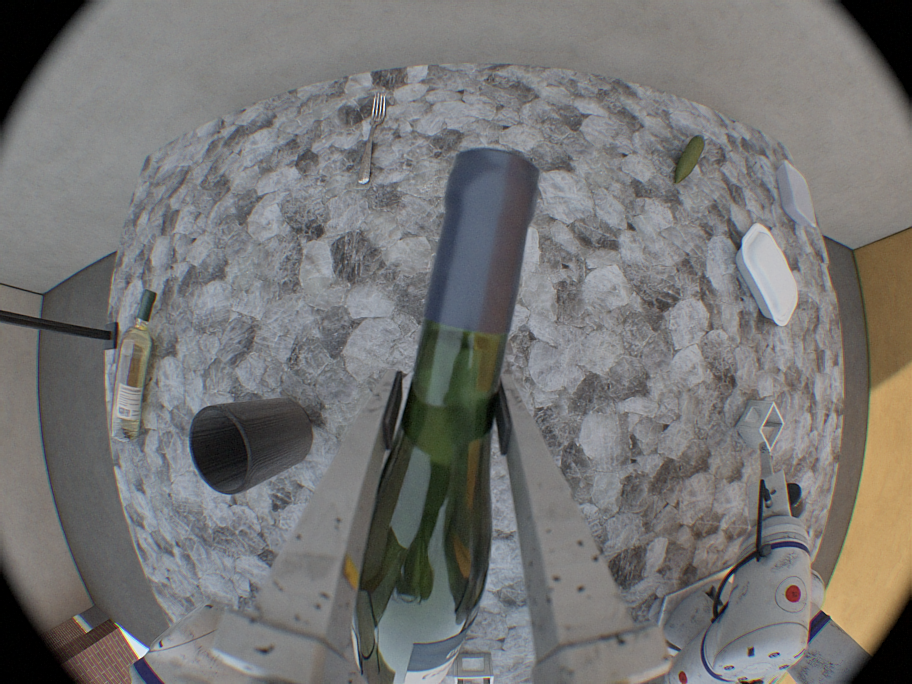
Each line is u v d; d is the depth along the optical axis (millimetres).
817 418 446
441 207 469
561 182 476
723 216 479
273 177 475
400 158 477
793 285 412
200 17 306
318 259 462
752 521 245
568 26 564
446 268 99
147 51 297
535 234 467
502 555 428
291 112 489
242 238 465
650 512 433
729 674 107
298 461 410
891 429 910
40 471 1019
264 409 351
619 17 487
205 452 302
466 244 95
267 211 469
